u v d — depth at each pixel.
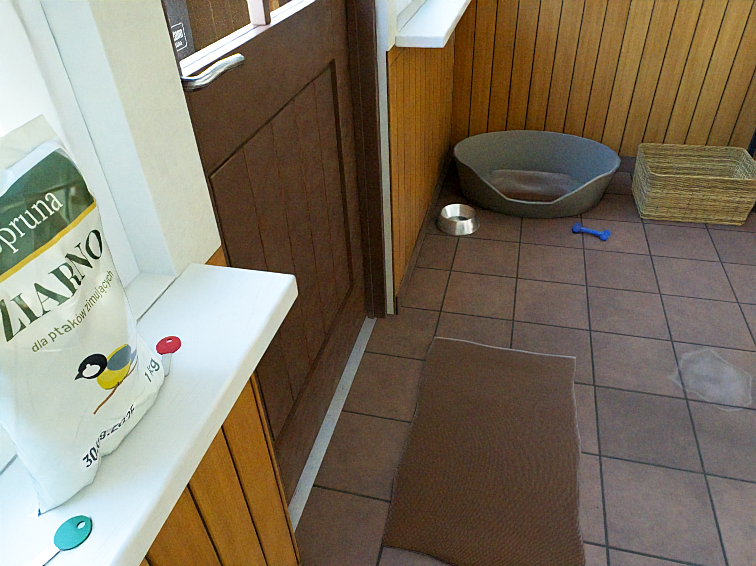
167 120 0.561
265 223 1.055
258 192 1.011
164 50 0.544
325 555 1.264
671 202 2.292
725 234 2.255
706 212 2.291
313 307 1.384
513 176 2.593
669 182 2.241
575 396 1.607
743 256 2.128
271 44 0.975
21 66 0.423
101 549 0.363
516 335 1.825
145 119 0.529
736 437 1.472
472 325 1.873
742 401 1.568
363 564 1.244
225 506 0.796
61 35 0.469
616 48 2.430
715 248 2.181
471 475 1.407
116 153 0.529
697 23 2.306
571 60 2.503
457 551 1.248
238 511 0.841
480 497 1.357
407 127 1.753
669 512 1.312
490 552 1.243
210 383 0.478
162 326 0.542
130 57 0.499
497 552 1.243
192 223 0.628
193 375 0.486
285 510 1.052
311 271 1.338
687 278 2.032
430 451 1.466
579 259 2.156
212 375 0.485
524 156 2.751
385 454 1.475
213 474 0.748
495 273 2.105
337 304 1.591
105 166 0.542
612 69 2.484
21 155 0.343
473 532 1.286
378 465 1.449
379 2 1.344
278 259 1.135
